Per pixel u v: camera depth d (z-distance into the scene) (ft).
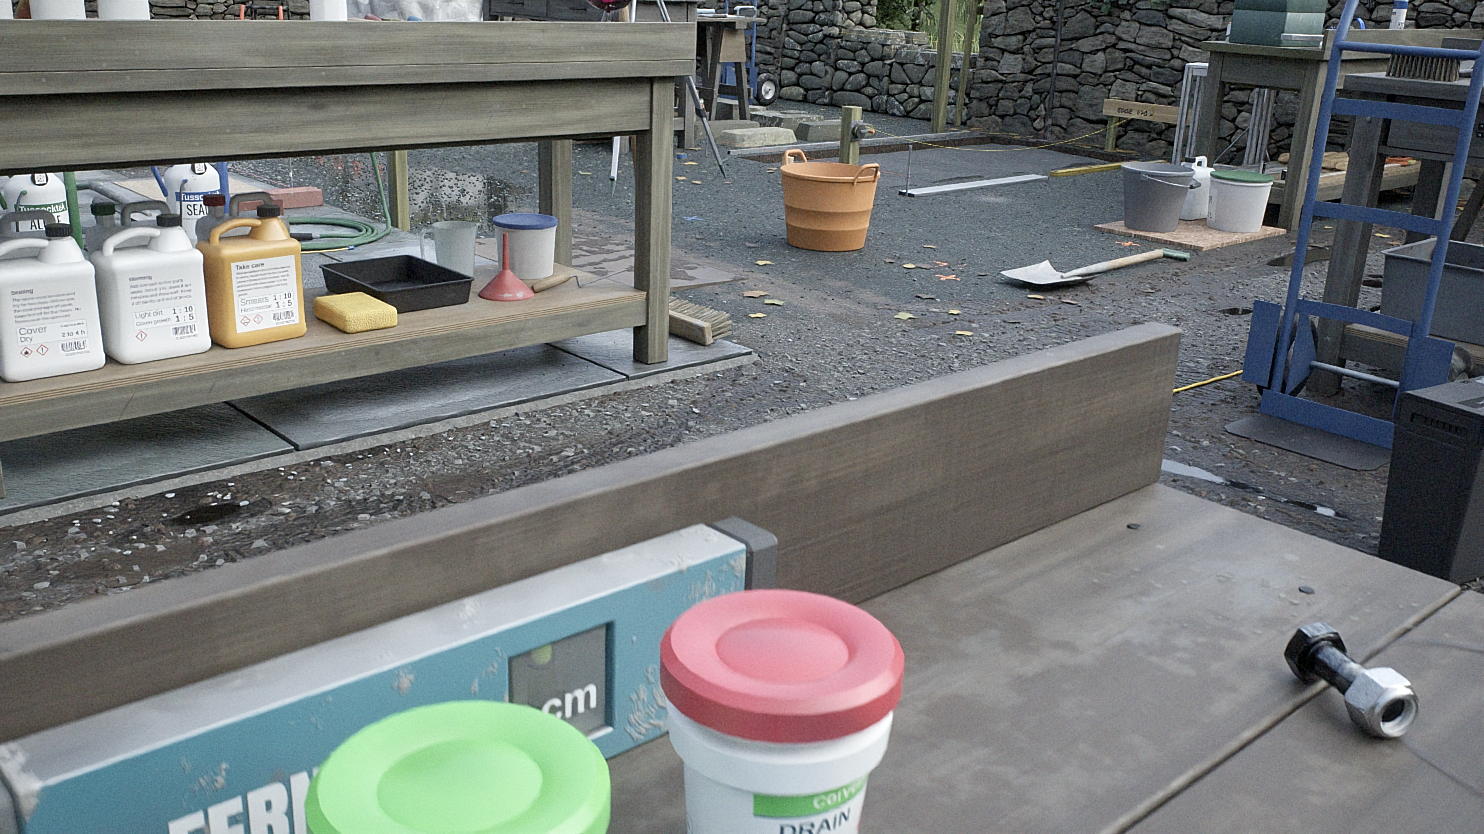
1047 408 2.152
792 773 1.173
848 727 1.166
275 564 1.326
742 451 1.696
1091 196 22.588
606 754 1.541
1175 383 12.300
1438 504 8.177
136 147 8.451
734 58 28.890
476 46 9.732
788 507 1.784
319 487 9.037
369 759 1.038
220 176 15.250
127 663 1.216
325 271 11.076
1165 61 28.051
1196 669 1.814
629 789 1.496
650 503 1.609
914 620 1.915
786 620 1.300
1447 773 1.599
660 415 10.811
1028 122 30.663
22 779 1.103
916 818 1.468
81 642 1.182
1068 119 29.901
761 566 1.636
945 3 29.541
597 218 18.779
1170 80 27.987
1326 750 1.636
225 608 1.267
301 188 18.324
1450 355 10.239
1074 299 15.318
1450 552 8.174
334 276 10.972
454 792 1.012
